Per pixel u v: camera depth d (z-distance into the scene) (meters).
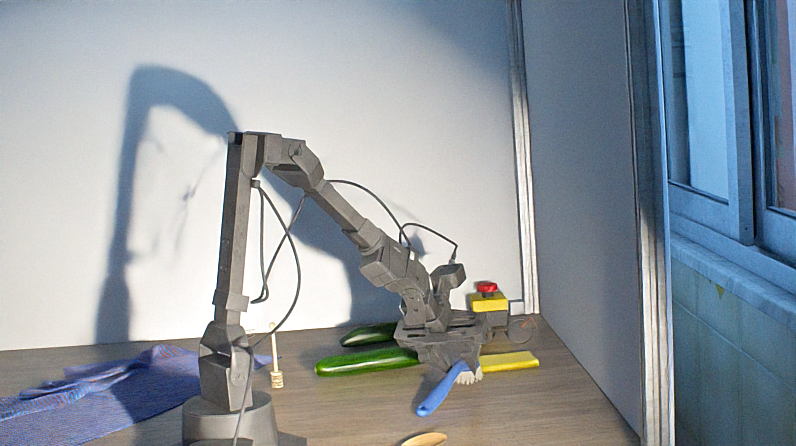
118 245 2.261
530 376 1.835
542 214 2.167
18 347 2.278
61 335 2.279
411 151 2.268
